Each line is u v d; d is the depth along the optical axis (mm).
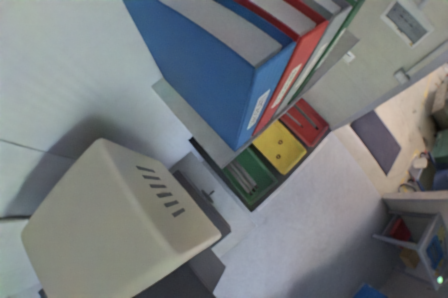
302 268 1642
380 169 1794
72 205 306
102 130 471
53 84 255
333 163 1854
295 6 145
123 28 282
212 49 144
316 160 1874
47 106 275
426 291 821
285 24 129
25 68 187
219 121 324
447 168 1333
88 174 319
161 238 283
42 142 320
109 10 231
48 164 380
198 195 1049
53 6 155
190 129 445
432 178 1674
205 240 459
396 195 1498
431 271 780
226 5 147
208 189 1217
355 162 1837
